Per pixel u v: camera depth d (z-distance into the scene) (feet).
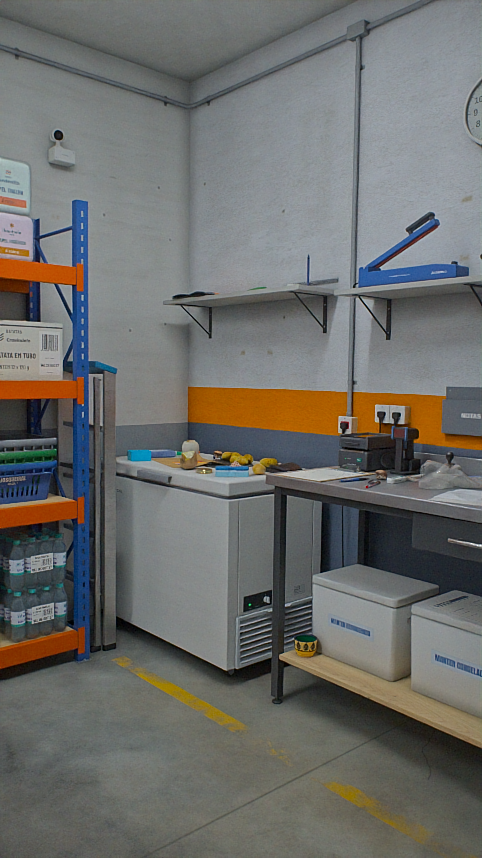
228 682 9.731
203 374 12.999
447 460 9.167
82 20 10.709
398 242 9.676
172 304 12.375
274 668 9.099
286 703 9.133
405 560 9.798
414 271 8.603
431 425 9.399
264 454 11.855
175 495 10.237
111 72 11.894
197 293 11.790
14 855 6.197
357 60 9.973
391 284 8.756
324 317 10.718
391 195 9.732
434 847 6.376
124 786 7.252
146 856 6.207
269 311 11.628
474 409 8.824
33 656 9.868
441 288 8.573
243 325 12.121
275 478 8.802
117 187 12.110
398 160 9.623
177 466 10.759
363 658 8.560
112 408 10.559
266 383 11.750
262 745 8.090
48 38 11.138
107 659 10.456
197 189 12.916
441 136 9.116
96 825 6.622
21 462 9.877
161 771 7.534
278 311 11.471
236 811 6.863
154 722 8.589
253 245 11.854
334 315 10.585
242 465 10.939
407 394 9.665
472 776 7.519
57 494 11.472
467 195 8.874
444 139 9.085
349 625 8.694
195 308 13.099
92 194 11.812
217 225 12.533
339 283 10.488
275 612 9.043
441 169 9.135
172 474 10.250
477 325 8.841
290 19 10.595
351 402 10.343
